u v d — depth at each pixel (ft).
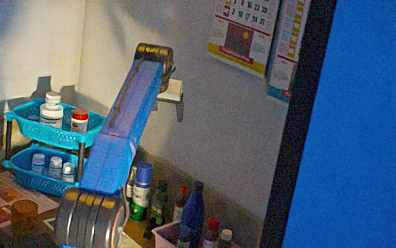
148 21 7.099
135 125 4.593
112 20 7.541
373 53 2.762
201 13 6.514
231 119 6.444
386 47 2.715
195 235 6.560
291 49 5.710
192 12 6.601
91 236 4.074
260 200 6.334
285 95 5.824
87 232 4.070
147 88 4.883
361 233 2.942
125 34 7.412
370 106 2.810
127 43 7.411
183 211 6.553
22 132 7.243
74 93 8.241
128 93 4.826
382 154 2.805
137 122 4.641
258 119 6.195
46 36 7.650
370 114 2.816
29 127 7.148
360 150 2.879
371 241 2.911
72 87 8.185
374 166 2.842
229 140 6.507
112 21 7.544
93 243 4.090
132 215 7.094
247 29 6.062
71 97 8.231
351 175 2.932
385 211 2.837
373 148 2.831
